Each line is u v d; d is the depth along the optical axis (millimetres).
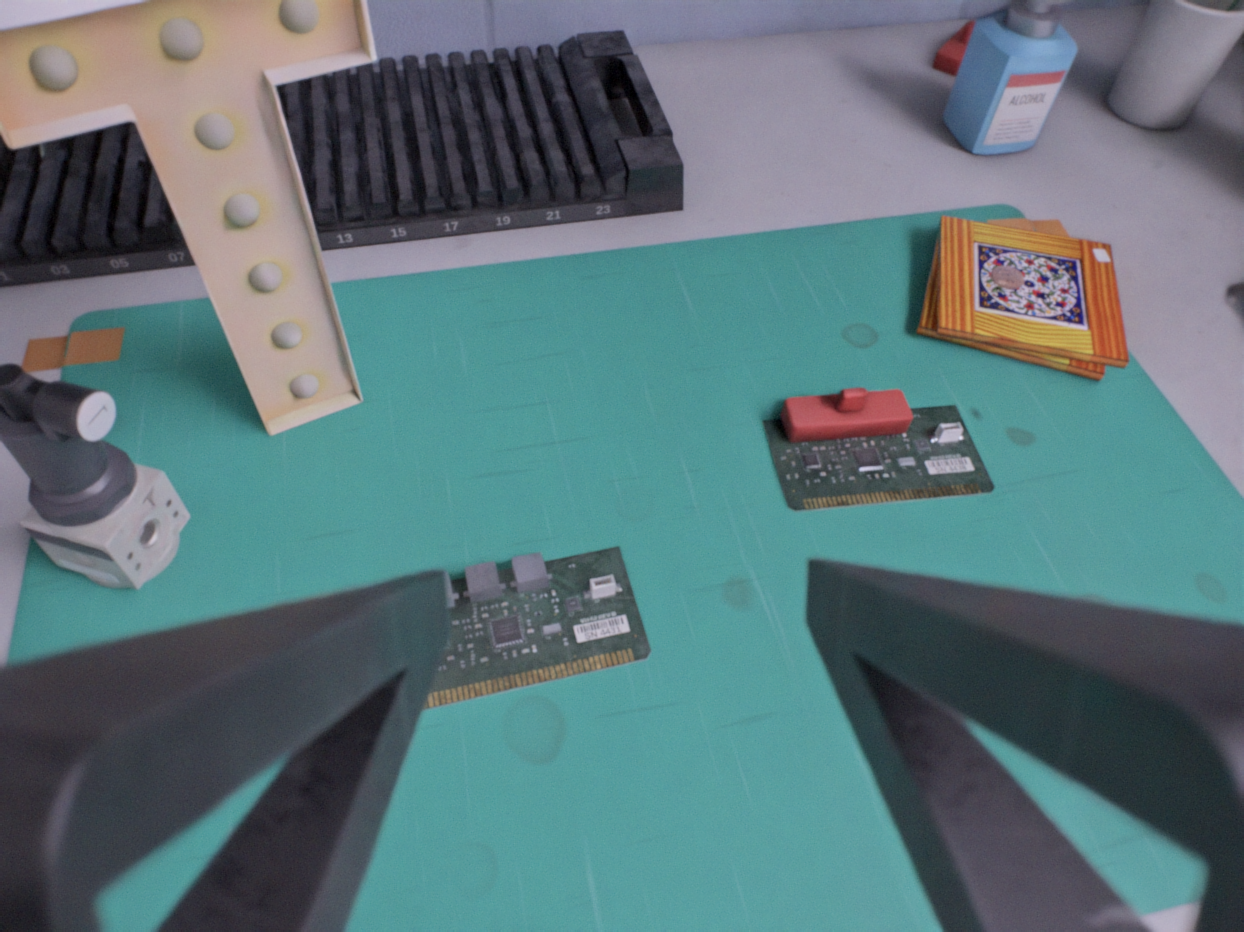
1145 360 532
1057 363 515
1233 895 51
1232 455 490
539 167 577
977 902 83
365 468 462
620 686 396
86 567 404
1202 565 445
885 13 760
